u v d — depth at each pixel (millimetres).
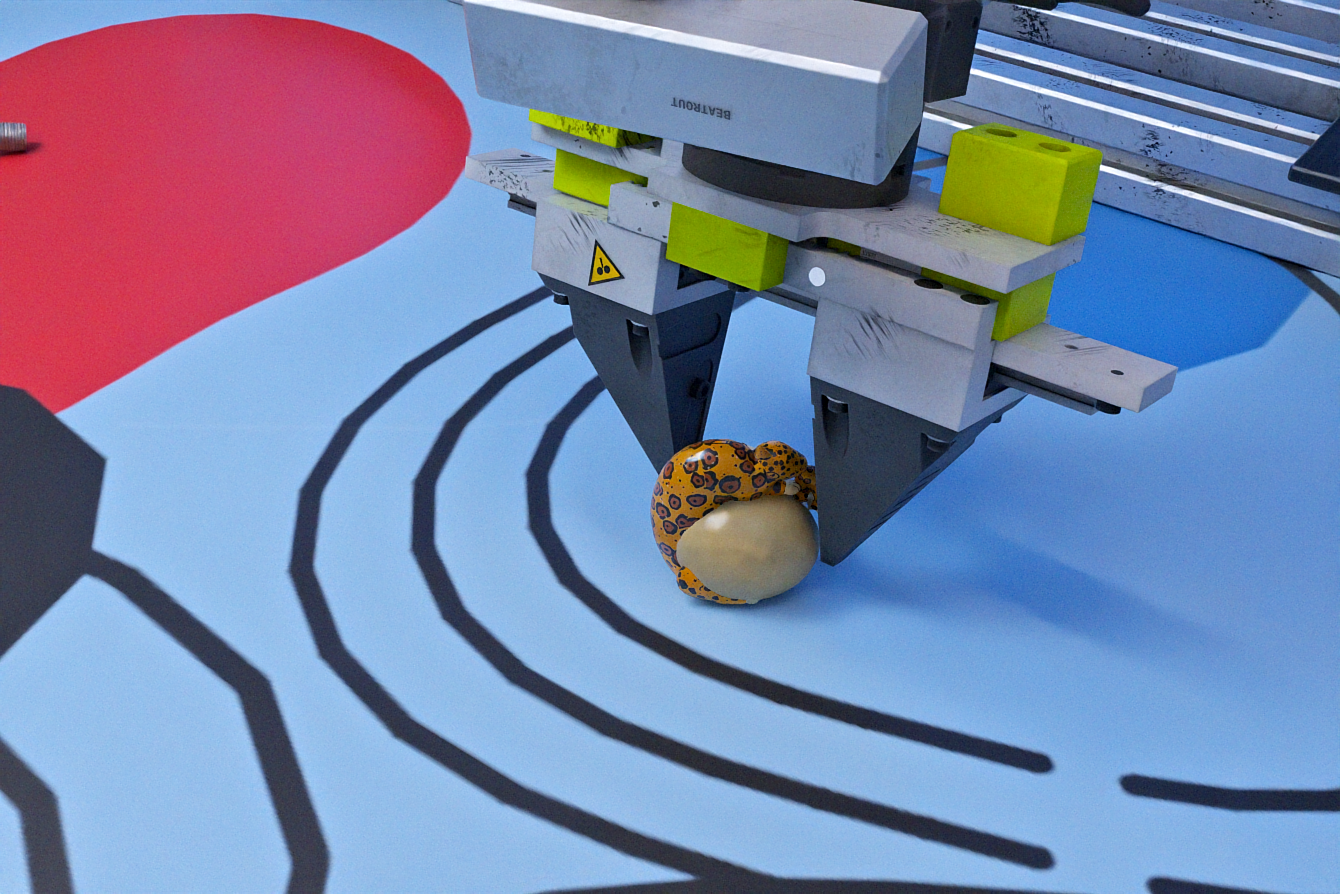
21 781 389
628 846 374
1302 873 369
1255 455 499
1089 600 444
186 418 510
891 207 384
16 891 363
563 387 526
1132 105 610
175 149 664
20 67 729
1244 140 586
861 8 307
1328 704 413
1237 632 434
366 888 364
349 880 366
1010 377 376
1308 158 561
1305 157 562
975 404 372
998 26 705
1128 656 426
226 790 387
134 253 595
